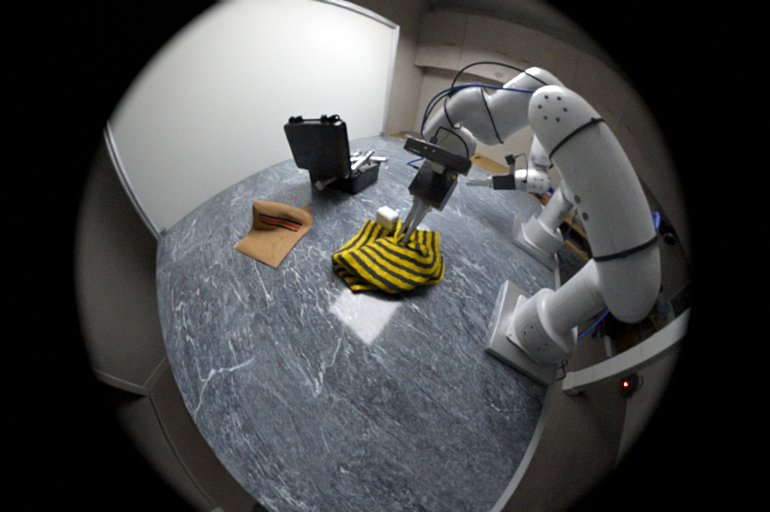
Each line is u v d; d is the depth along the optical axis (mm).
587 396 654
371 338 285
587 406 588
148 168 204
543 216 427
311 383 225
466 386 239
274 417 178
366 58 623
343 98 758
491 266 416
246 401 181
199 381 170
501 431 179
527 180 403
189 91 175
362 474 140
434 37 747
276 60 345
